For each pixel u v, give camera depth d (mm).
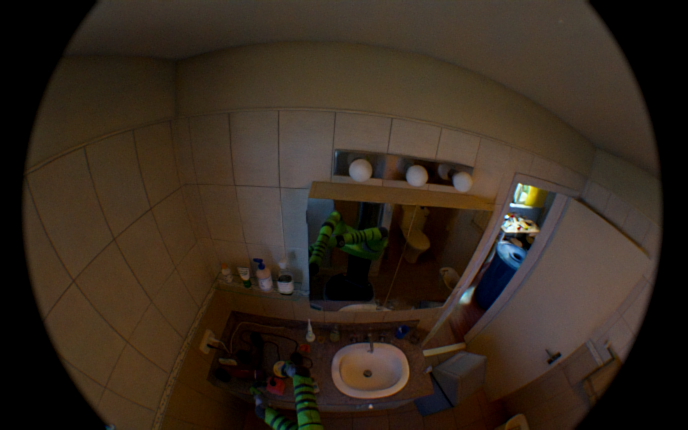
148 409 258
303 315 1202
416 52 543
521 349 1023
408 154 729
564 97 355
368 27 402
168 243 642
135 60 310
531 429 495
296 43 537
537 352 851
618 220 479
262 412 499
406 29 376
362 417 1171
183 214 749
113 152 336
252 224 860
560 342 680
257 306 1163
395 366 1085
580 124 486
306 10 316
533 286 1102
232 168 736
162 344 493
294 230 878
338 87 620
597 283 530
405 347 1152
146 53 322
